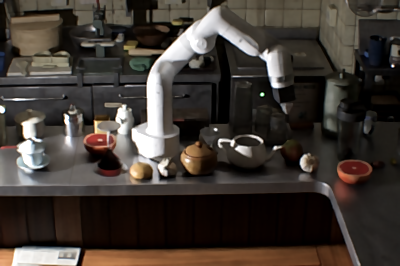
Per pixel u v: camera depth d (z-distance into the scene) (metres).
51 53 3.958
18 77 3.669
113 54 3.945
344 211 2.310
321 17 4.193
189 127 2.733
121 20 4.180
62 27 4.155
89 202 2.619
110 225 2.663
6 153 2.618
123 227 2.667
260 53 2.440
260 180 2.477
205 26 2.420
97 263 2.610
